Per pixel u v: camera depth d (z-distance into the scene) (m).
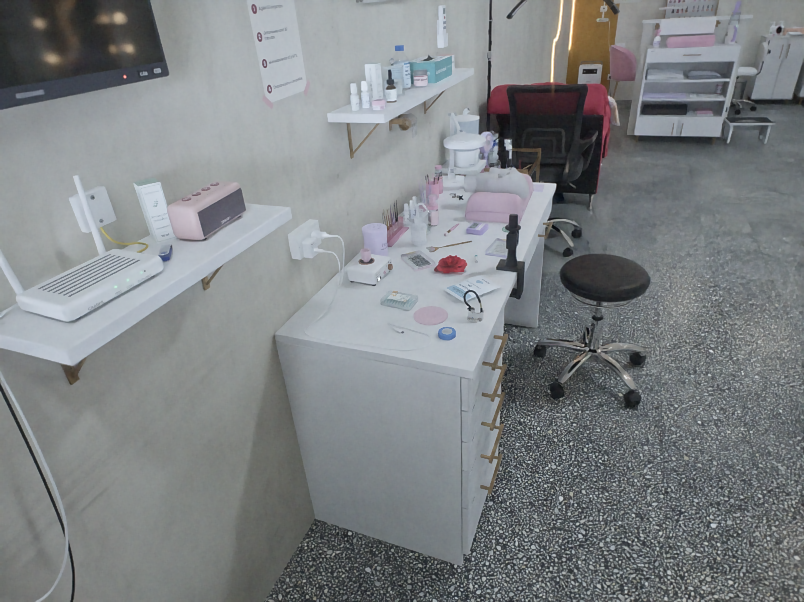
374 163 1.826
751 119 5.325
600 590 1.504
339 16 1.482
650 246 3.420
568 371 2.195
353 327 1.392
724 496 1.748
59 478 0.871
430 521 1.541
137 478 1.027
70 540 0.907
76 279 0.753
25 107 0.742
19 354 0.782
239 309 1.248
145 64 0.844
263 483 1.450
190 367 1.122
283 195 1.350
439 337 1.321
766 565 1.536
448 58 1.958
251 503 1.409
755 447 1.919
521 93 2.980
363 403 1.395
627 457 1.918
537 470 1.892
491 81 3.674
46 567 0.872
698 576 1.521
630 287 1.974
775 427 1.997
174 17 0.958
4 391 0.745
